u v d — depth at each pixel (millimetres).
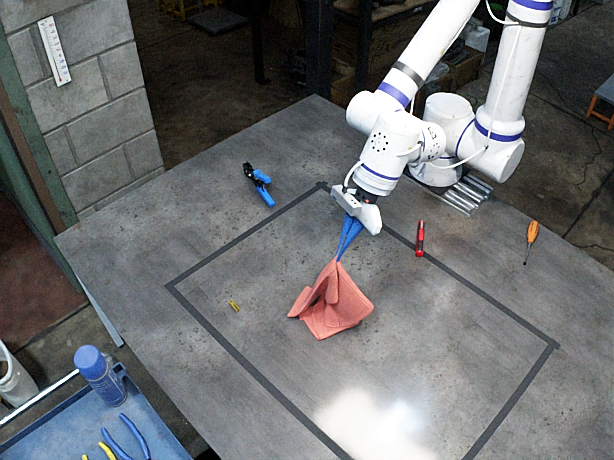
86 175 1813
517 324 1362
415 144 1031
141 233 1611
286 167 1840
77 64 1532
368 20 2568
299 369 1277
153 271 1501
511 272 1495
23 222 2679
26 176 1698
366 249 1563
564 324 1356
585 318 1367
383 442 1137
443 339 1335
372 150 1028
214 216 1665
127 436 1042
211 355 1304
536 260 1527
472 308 1405
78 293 2336
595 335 1324
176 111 3435
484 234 1607
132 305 1412
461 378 1251
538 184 2901
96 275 1487
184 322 1375
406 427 1162
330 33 2351
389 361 1291
